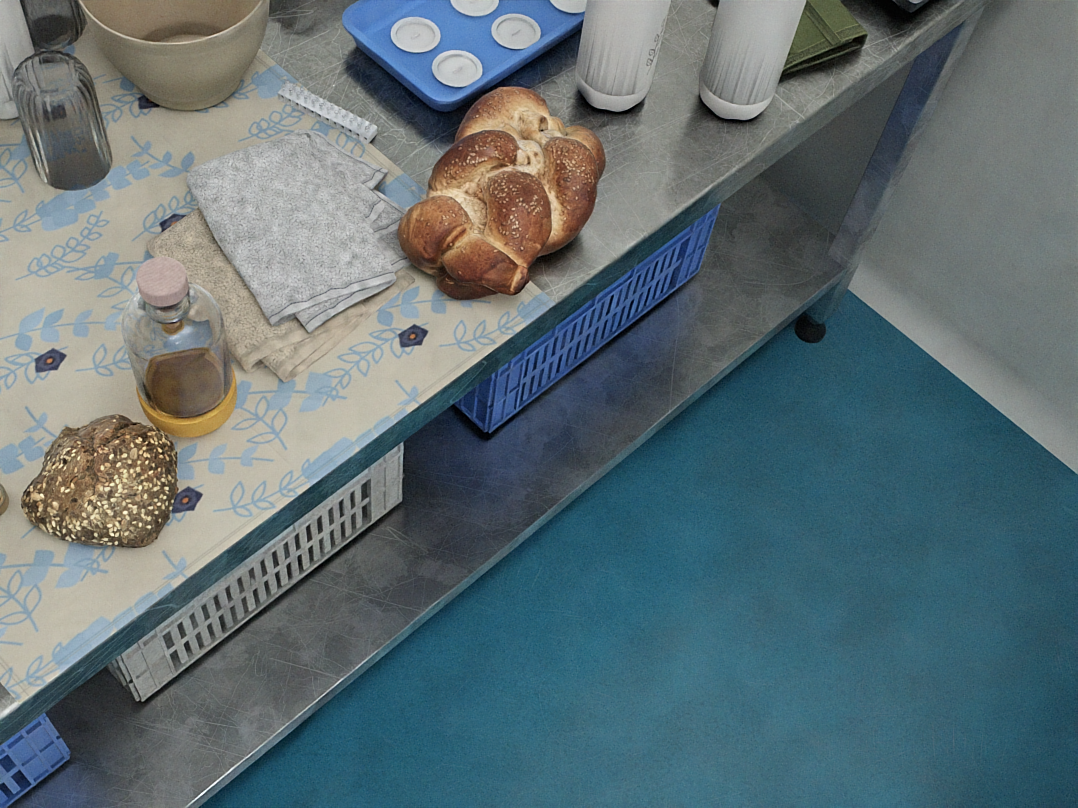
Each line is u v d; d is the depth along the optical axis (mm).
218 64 1121
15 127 1176
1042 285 1871
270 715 1564
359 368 1092
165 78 1123
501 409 1715
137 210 1145
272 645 1601
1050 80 1657
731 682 1815
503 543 1678
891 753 1787
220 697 1570
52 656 971
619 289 1699
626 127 1223
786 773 1765
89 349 1083
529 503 1705
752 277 1880
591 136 1164
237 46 1118
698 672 1818
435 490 1704
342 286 1079
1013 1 1626
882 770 1776
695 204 1198
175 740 1544
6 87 1138
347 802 1712
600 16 1133
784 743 1783
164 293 918
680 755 1767
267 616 1616
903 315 2087
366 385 1085
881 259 2072
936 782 1773
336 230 1082
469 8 1267
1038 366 1971
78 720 1547
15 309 1095
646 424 1766
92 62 1213
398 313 1117
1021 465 1993
